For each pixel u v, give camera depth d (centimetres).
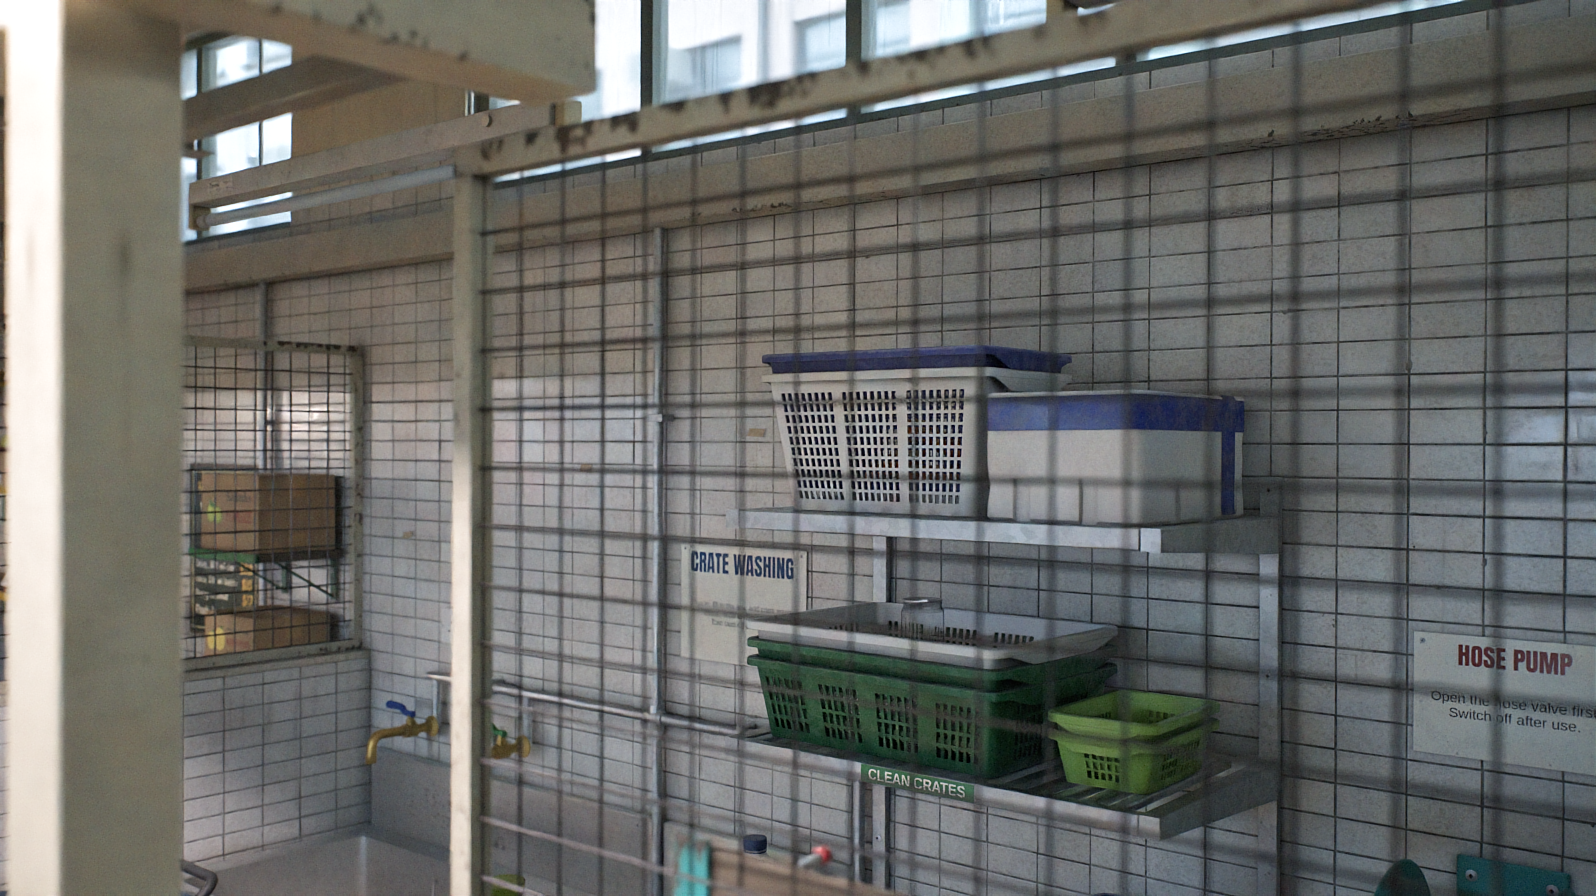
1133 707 210.9
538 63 103.2
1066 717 193.0
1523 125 187.2
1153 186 221.6
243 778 335.9
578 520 310.3
